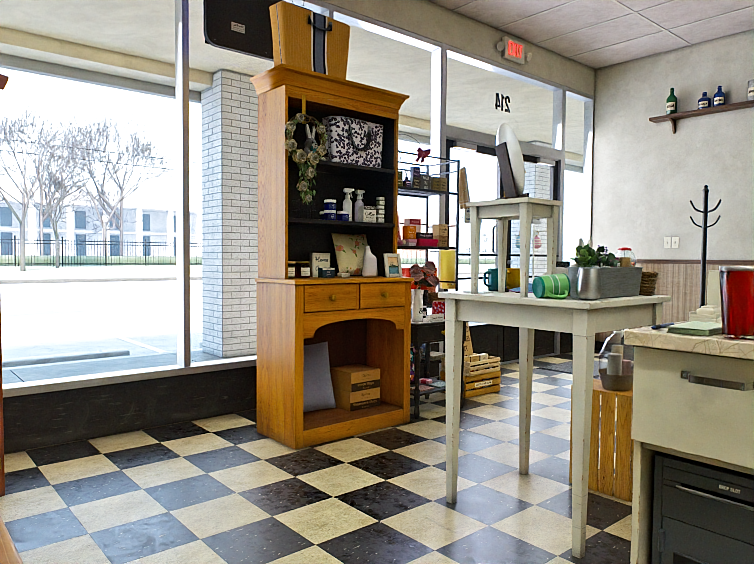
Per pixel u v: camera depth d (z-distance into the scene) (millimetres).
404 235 4430
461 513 2415
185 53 3643
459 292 2485
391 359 3845
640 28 5516
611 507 2482
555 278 2138
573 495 2067
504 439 3407
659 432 1343
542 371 5465
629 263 2297
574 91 6468
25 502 2484
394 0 4723
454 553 2087
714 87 5775
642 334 1348
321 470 2891
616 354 2601
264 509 2439
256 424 3673
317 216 3733
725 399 1237
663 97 6150
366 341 4035
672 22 5367
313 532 2239
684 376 1295
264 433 3447
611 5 5018
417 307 3864
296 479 2771
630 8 5074
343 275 3627
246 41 3734
